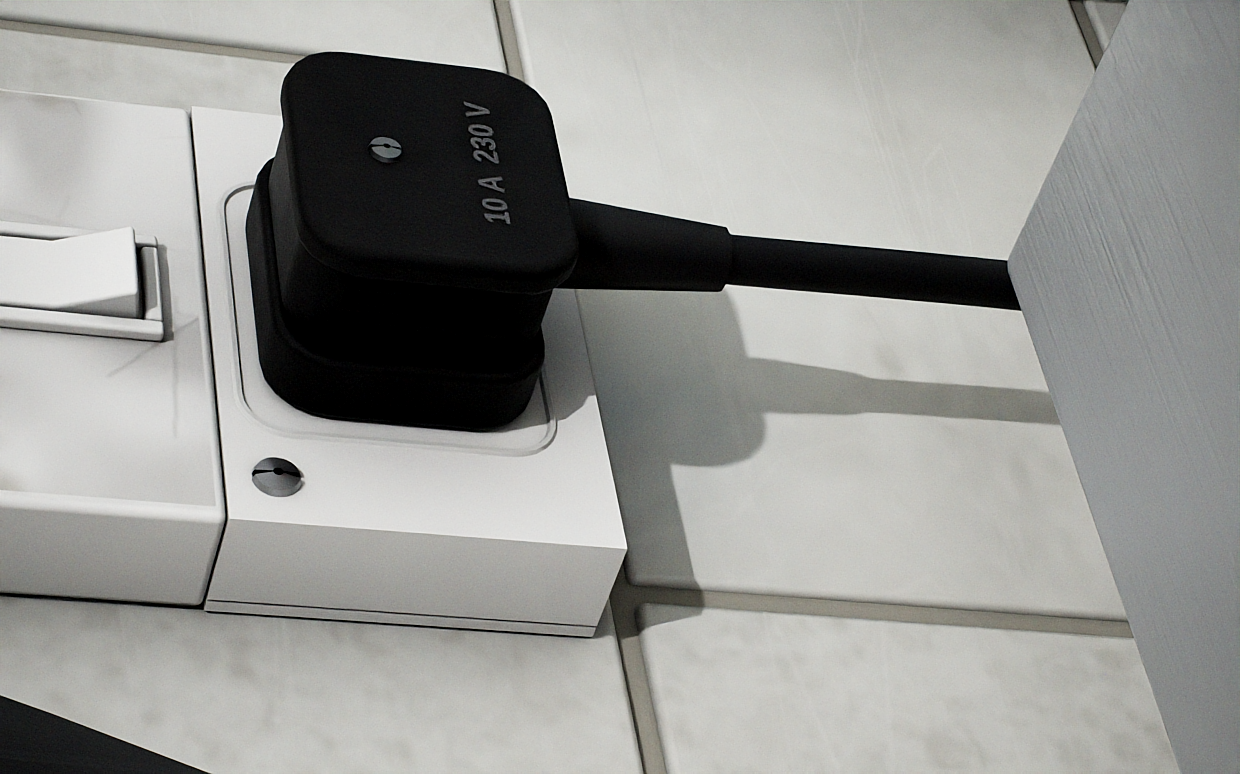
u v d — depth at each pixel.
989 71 0.513
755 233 0.468
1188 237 0.277
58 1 0.463
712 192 0.472
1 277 0.392
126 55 0.459
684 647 0.405
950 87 0.507
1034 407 0.457
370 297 0.384
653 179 0.471
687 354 0.445
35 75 0.450
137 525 0.375
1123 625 0.431
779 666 0.407
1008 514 0.439
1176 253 0.279
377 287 0.382
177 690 0.378
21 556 0.376
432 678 0.390
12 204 0.405
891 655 0.414
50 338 0.390
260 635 0.387
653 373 0.440
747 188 0.475
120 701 0.374
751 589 0.416
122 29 0.464
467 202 0.387
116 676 0.377
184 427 0.385
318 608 0.390
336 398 0.389
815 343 0.454
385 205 0.383
